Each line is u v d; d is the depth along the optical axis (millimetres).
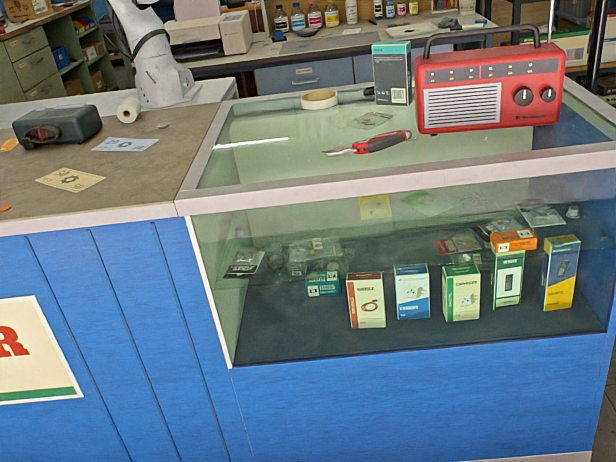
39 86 3867
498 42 4424
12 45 3592
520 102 919
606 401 1530
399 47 1094
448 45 2275
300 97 1246
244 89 3000
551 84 914
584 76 3088
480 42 4424
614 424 1464
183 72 1617
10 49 3565
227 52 2380
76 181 1022
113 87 5231
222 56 2412
